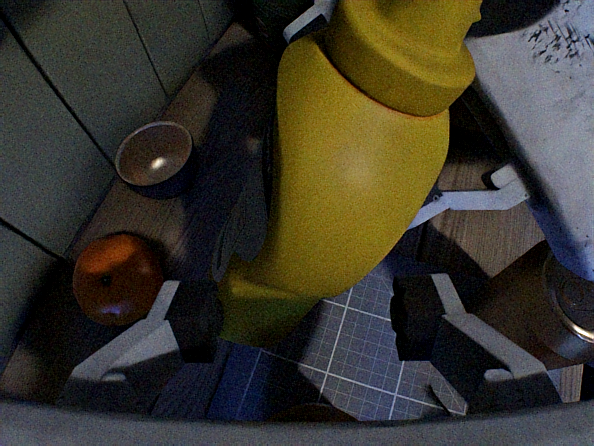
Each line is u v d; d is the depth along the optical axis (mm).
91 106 283
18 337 284
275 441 52
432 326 85
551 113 103
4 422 54
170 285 99
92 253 249
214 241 302
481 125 137
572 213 105
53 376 256
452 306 84
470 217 297
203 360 96
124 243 256
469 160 324
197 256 297
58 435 52
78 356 263
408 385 239
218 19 416
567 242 109
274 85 384
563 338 145
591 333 140
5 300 252
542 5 100
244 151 344
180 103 381
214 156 344
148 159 328
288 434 53
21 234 264
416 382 239
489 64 108
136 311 249
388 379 242
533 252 170
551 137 104
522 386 62
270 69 396
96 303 238
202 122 365
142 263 254
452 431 51
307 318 265
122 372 78
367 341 255
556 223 111
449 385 236
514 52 105
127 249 253
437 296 88
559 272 154
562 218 107
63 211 289
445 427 51
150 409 246
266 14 365
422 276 94
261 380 247
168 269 293
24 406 58
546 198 109
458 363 81
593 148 100
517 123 108
